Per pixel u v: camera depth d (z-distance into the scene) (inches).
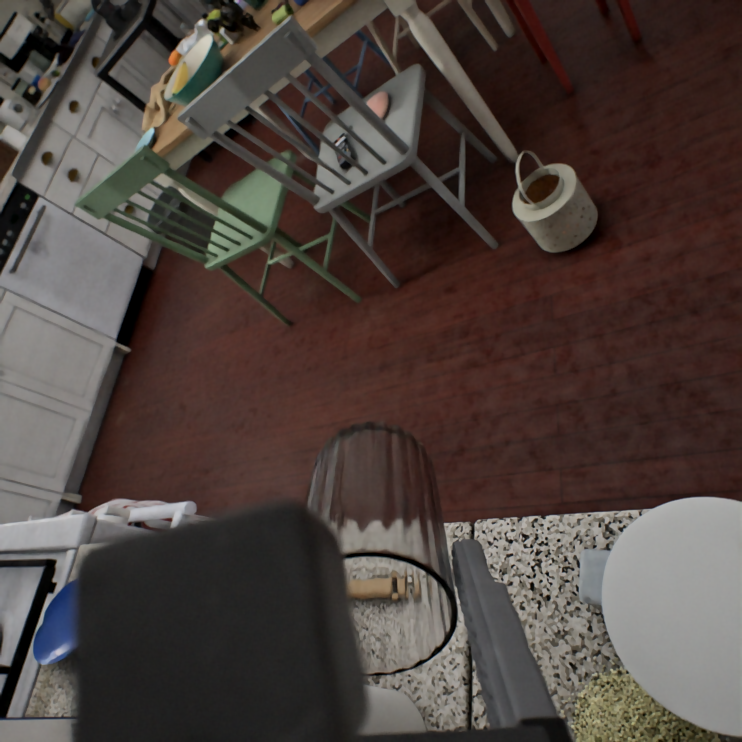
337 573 2.45
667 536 8.57
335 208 67.69
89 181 130.84
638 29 67.48
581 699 11.83
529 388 58.00
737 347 46.82
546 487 52.43
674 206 55.96
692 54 62.27
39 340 114.84
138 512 41.26
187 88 67.47
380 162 59.96
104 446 118.29
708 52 61.01
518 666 5.98
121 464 109.86
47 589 28.76
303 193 64.41
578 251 61.16
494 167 75.64
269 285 101.59
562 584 13.09
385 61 105.00
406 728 13.08
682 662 7.81
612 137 64.70
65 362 117.94
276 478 78.00
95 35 140.75
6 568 35.25
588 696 11.78
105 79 129.04
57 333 117.95
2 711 26.23
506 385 59.97
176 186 83.23
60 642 25.58
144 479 101.60
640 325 53.09
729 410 45.26
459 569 8.21
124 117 142.16
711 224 52.71
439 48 60.45
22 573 33.43
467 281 70.06
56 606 27.18
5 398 107.71
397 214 85.41
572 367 55.84
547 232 63.64
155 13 158.07
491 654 6.24
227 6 67.42
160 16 159.28
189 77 74.18
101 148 135.16
